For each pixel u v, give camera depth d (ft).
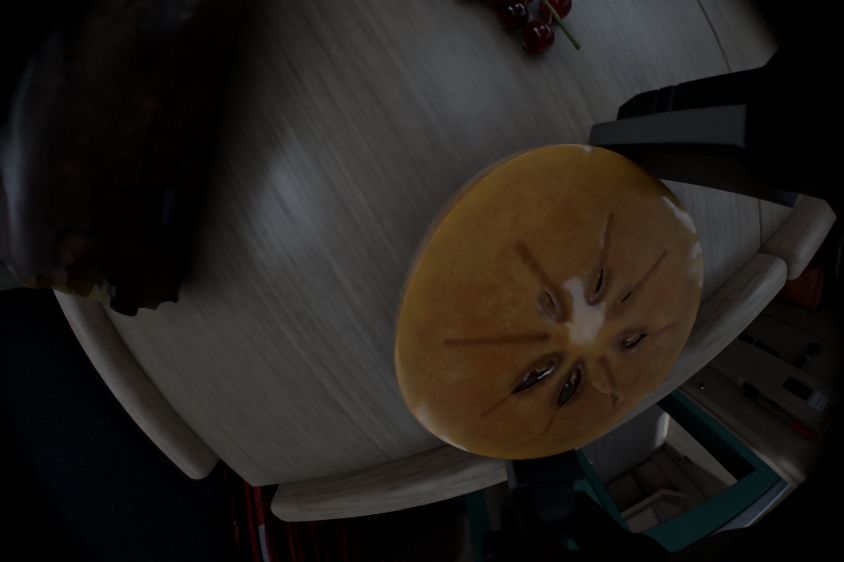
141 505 0.808
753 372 1.897
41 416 0.510
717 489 2.050
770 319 2.253
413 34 0.181
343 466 0.345
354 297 0.259
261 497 0.902
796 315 1.797
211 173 0.220
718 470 2.073
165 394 0.324
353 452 0.332
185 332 0.280
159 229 0.170
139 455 0.992
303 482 0.365
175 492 1.067
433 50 0.186
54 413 0.595
